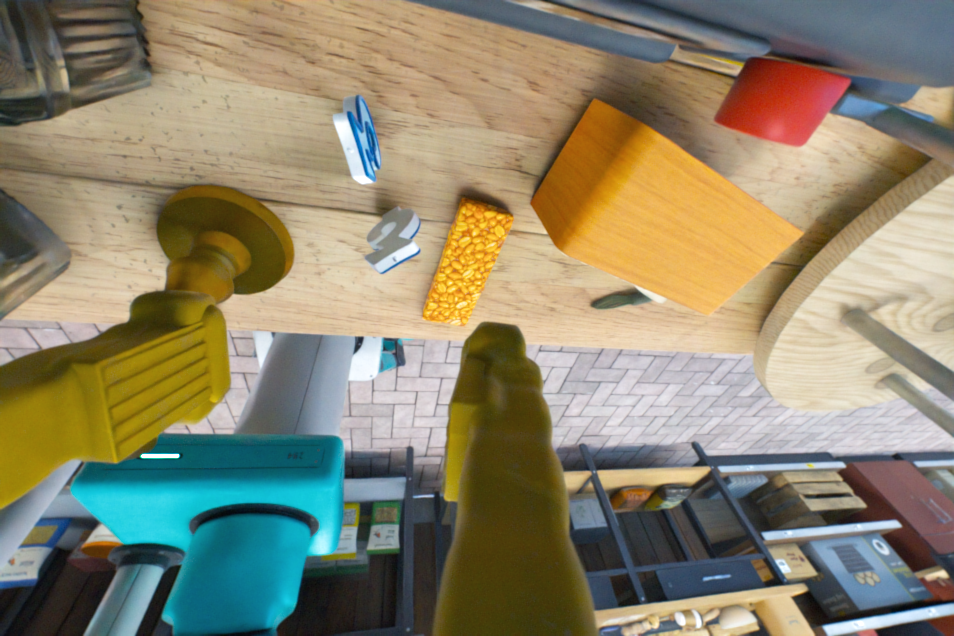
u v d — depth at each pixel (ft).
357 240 0.920
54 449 0.235
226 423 5.490
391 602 6.559
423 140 0.785
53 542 5.177
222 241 0.794
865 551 7.752
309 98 0.708
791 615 5.792
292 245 0.899
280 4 0.615
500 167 0.846
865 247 0.940
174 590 1.339
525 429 0.223
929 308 1.153
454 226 0.890
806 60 0.214
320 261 0.946
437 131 0.777
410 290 1.045
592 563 7.713
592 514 7.167
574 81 0.748
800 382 1.356
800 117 0.214
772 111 0.216
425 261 0.988
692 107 0.813
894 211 0.890
